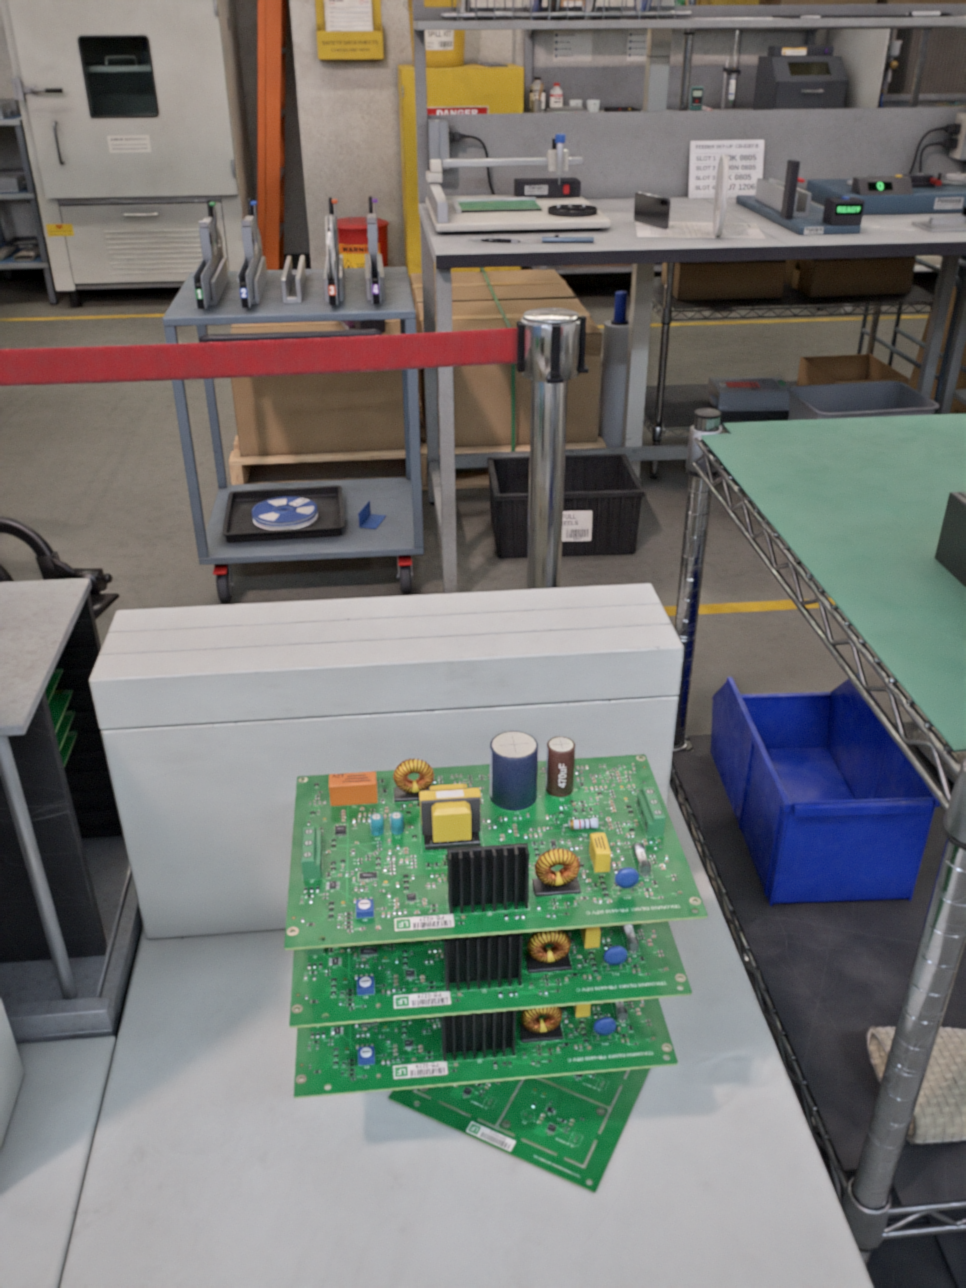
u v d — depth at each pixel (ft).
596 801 2.237
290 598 9.595
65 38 16.633
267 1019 2.599
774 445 3.468
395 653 2.507
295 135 20.269
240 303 8.183
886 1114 2.448
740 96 18.650
